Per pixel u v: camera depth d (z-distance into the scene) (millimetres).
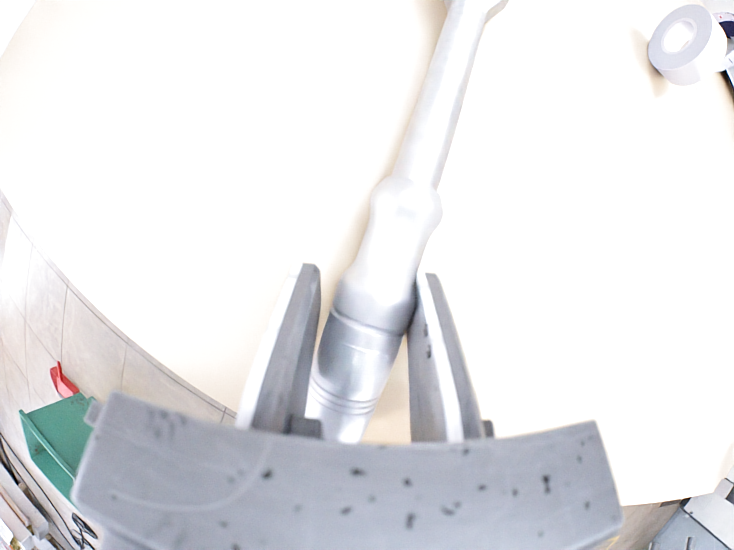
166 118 102
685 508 872
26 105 96
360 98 103
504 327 109
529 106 104
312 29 100
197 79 101
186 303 108
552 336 110
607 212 107
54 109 98
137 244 106
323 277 108
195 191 105
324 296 108
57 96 98
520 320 109
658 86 101
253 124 103
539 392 112
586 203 106
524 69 102
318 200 106
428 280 89
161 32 98
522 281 108
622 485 120
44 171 101
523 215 107
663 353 112
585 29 99
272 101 103
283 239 107
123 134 102
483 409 112
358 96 103
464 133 104
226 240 106
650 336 111
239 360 109
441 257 107
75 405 705
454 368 60
